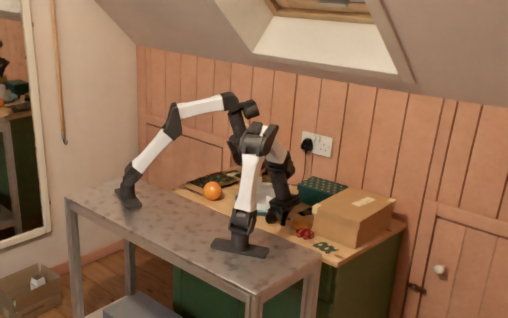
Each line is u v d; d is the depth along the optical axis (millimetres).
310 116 2504
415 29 1800
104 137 3322
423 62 1936
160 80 3193
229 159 2924
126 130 3415
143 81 3308
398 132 2226
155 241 2100
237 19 2402
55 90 3018
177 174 3274
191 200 2525
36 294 2980
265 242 2085
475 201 2084
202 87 2956
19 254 3178
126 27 3107
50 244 3297
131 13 2893
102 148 3336
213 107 2297
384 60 2118
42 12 2844
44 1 2835
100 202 2423
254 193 1978
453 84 1963
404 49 1924
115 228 2263
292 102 2555
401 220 2314
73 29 2983
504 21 1581
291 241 2091
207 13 2438
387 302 2429
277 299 2311
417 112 2152
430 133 2137
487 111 1978
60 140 3130
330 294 2119
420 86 2077
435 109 2101
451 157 2105
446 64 1882
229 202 2482
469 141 2045
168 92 3169
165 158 3319
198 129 3062
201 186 2573
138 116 3432
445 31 1738
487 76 1831
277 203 2219
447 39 1766
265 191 2431
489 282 2112
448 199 2153
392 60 2000
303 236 2153
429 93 2089
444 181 2146
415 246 2284
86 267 3479
